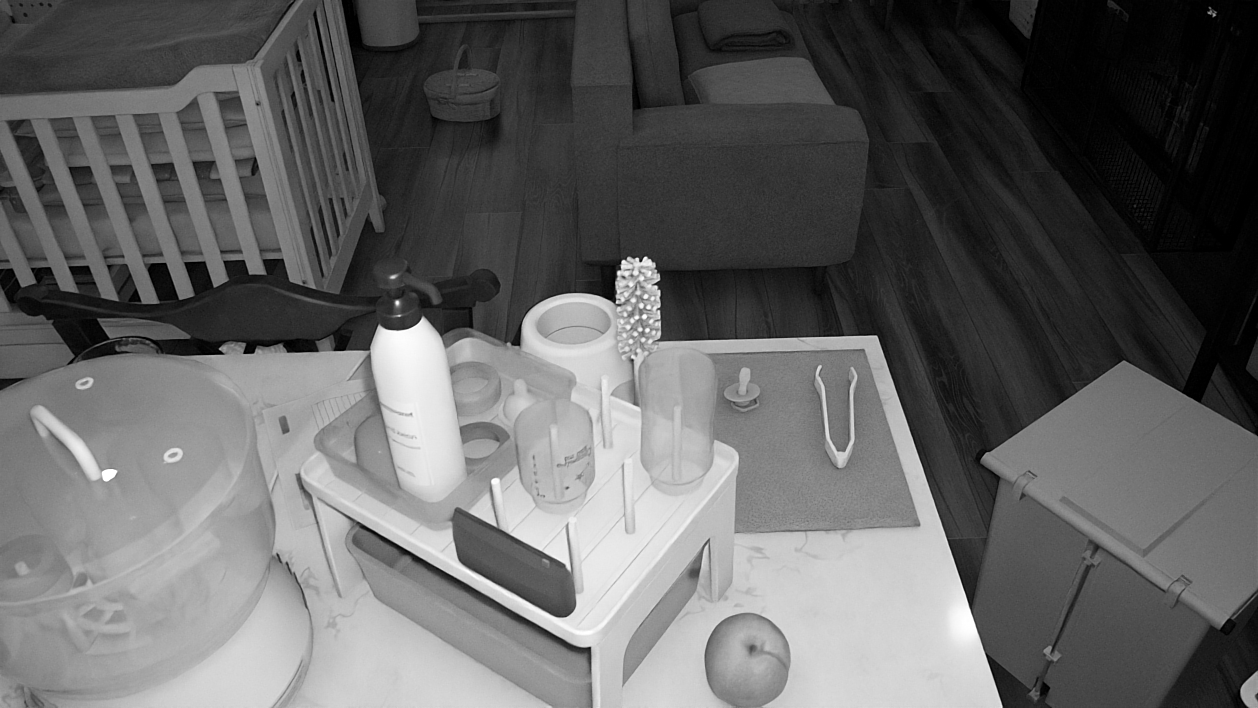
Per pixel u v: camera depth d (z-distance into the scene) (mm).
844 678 926
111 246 2512
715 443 917
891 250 3169
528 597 786
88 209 2504
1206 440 1741
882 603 991
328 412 1224
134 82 2225
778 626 973
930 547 1046
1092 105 3207
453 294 1291
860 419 1192
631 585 813
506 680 932
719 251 2819
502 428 928
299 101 2513
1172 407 1816
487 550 789
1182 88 2684
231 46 2223
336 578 990
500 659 903
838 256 2838
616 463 920
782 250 2821
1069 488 1665
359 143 3059
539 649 954
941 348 2778
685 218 2749
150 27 2356
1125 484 1650
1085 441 1752
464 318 1313
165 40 2284
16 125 2567
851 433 1148
